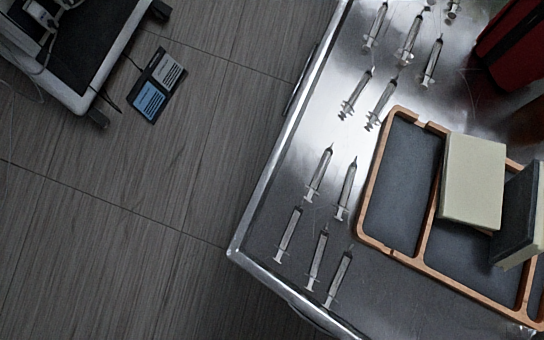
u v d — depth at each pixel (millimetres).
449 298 620
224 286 1484
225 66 1613
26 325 1462
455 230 621
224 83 1603
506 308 587
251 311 1471
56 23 1348
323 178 650
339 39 687
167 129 1574
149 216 1523
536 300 605
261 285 1485
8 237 1510
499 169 591
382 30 689
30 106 1588
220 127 1575
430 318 615
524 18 553
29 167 1551
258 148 1563
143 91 1557
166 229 1516
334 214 641
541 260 614
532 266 596
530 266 596
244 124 1577
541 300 604
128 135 1570
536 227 510
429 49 683
